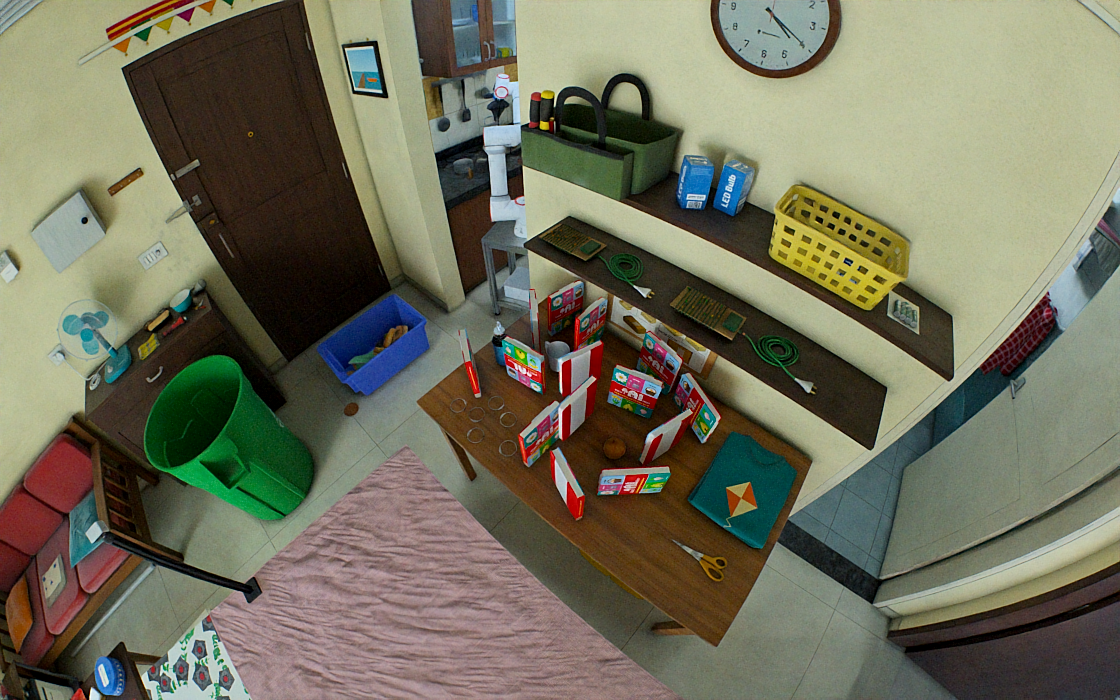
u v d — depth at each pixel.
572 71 0.977
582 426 1.356
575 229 1.286
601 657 0.820
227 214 1.628
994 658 0.829
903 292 0.721
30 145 0.554
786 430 1.301
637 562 1.069
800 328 1.031
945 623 1.061
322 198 2.066
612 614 1.582
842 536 1.756
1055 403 0.871
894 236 0.680
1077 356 0.801
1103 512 0.469
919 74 0.464
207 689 0.624
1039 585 0.683
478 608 0.890
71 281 1.004
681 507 1.174
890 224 0.691
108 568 1.079
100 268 1.127
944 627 1.051
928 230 0.632
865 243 0.761
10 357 0.767
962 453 1.427
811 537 1.769
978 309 0.625
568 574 1.699
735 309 1.091
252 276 1.934
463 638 0.838
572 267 1.189
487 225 2.612
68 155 0.754
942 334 0.642
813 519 1.831
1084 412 0.691
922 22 0.394
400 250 2.682
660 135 0.924
